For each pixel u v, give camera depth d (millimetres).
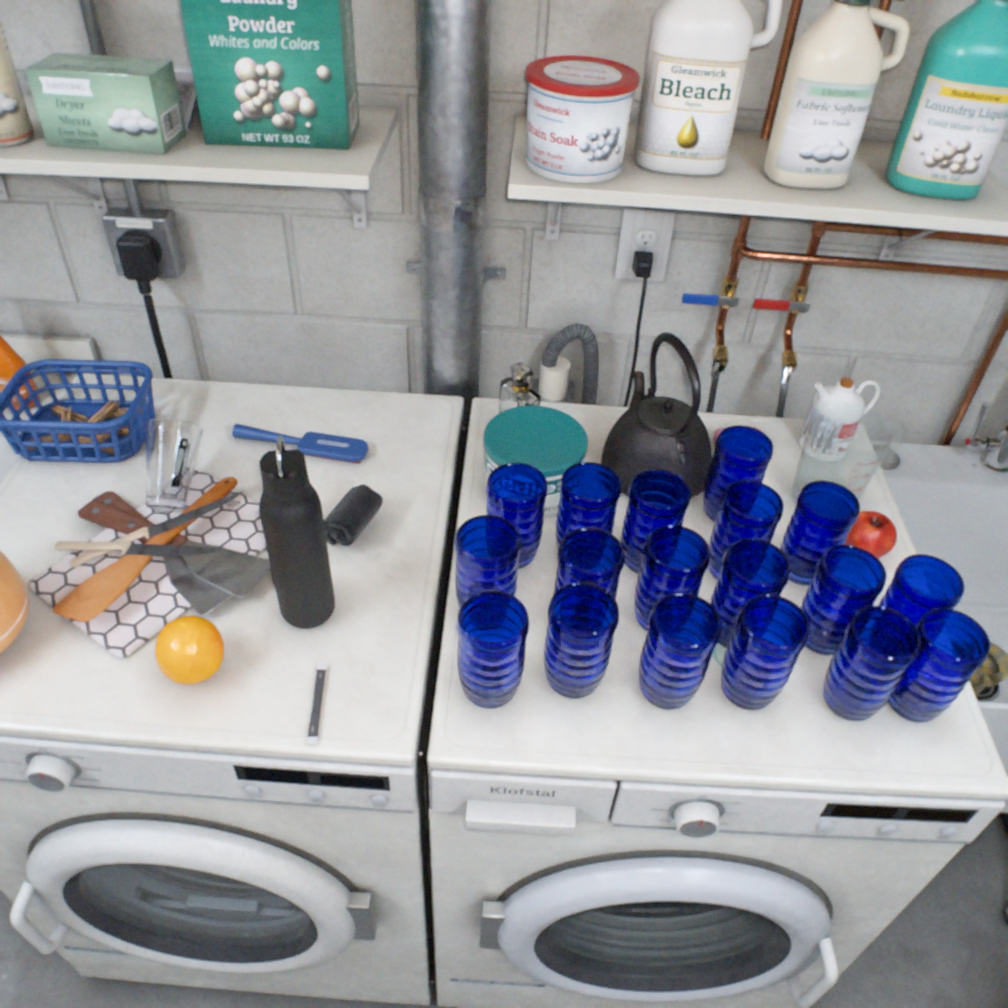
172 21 1208
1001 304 1455
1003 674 1555
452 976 1476
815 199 1096
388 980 1508
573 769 967
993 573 1662
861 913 1217
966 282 1430
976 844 1921
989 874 1870
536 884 1158
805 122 1056
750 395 1613
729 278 1410
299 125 1121
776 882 1105
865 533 1193
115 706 995
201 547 1122
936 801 979
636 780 975
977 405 1602
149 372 1342
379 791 1012
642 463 1256
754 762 981
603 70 1069
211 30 1040
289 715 999
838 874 1130
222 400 1436
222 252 1459
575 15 1182
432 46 1117
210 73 1075
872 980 1698
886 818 1004
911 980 1700
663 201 1087
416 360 1594
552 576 1179
